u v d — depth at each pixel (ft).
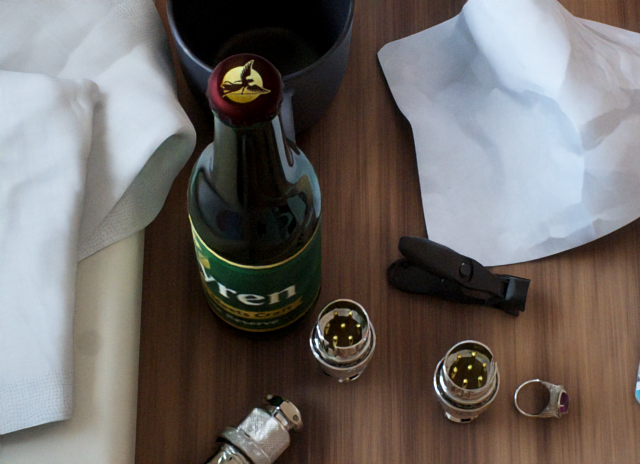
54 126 2.684
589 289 2.955
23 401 2.547
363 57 3.125
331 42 3.041
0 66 2.785
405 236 2.842
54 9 2.815
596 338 2.922
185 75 2.920
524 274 2.966
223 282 2.693
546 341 2.921
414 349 2.917
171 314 2.943
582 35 2.965
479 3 2.917
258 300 2.724
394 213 3.010
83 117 2.702
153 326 2.935
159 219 3.009
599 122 2.880
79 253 2.682
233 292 2.712
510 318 2.936
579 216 2.925
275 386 2.894
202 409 2.880
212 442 2.859
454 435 2.860
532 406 2.878
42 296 2.598
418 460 2.845
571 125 2.888
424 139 3.009
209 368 2.907
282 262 2.590
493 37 2.922
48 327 2.583
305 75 2.784
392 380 2.897
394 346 2.919
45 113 2.688
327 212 3.012
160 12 3.163
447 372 2.754
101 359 2.623
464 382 2.703
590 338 2.922
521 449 2.851
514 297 2.898
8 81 2.705
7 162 2.664
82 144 2.681
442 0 3.168
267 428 2.775
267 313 2.787
